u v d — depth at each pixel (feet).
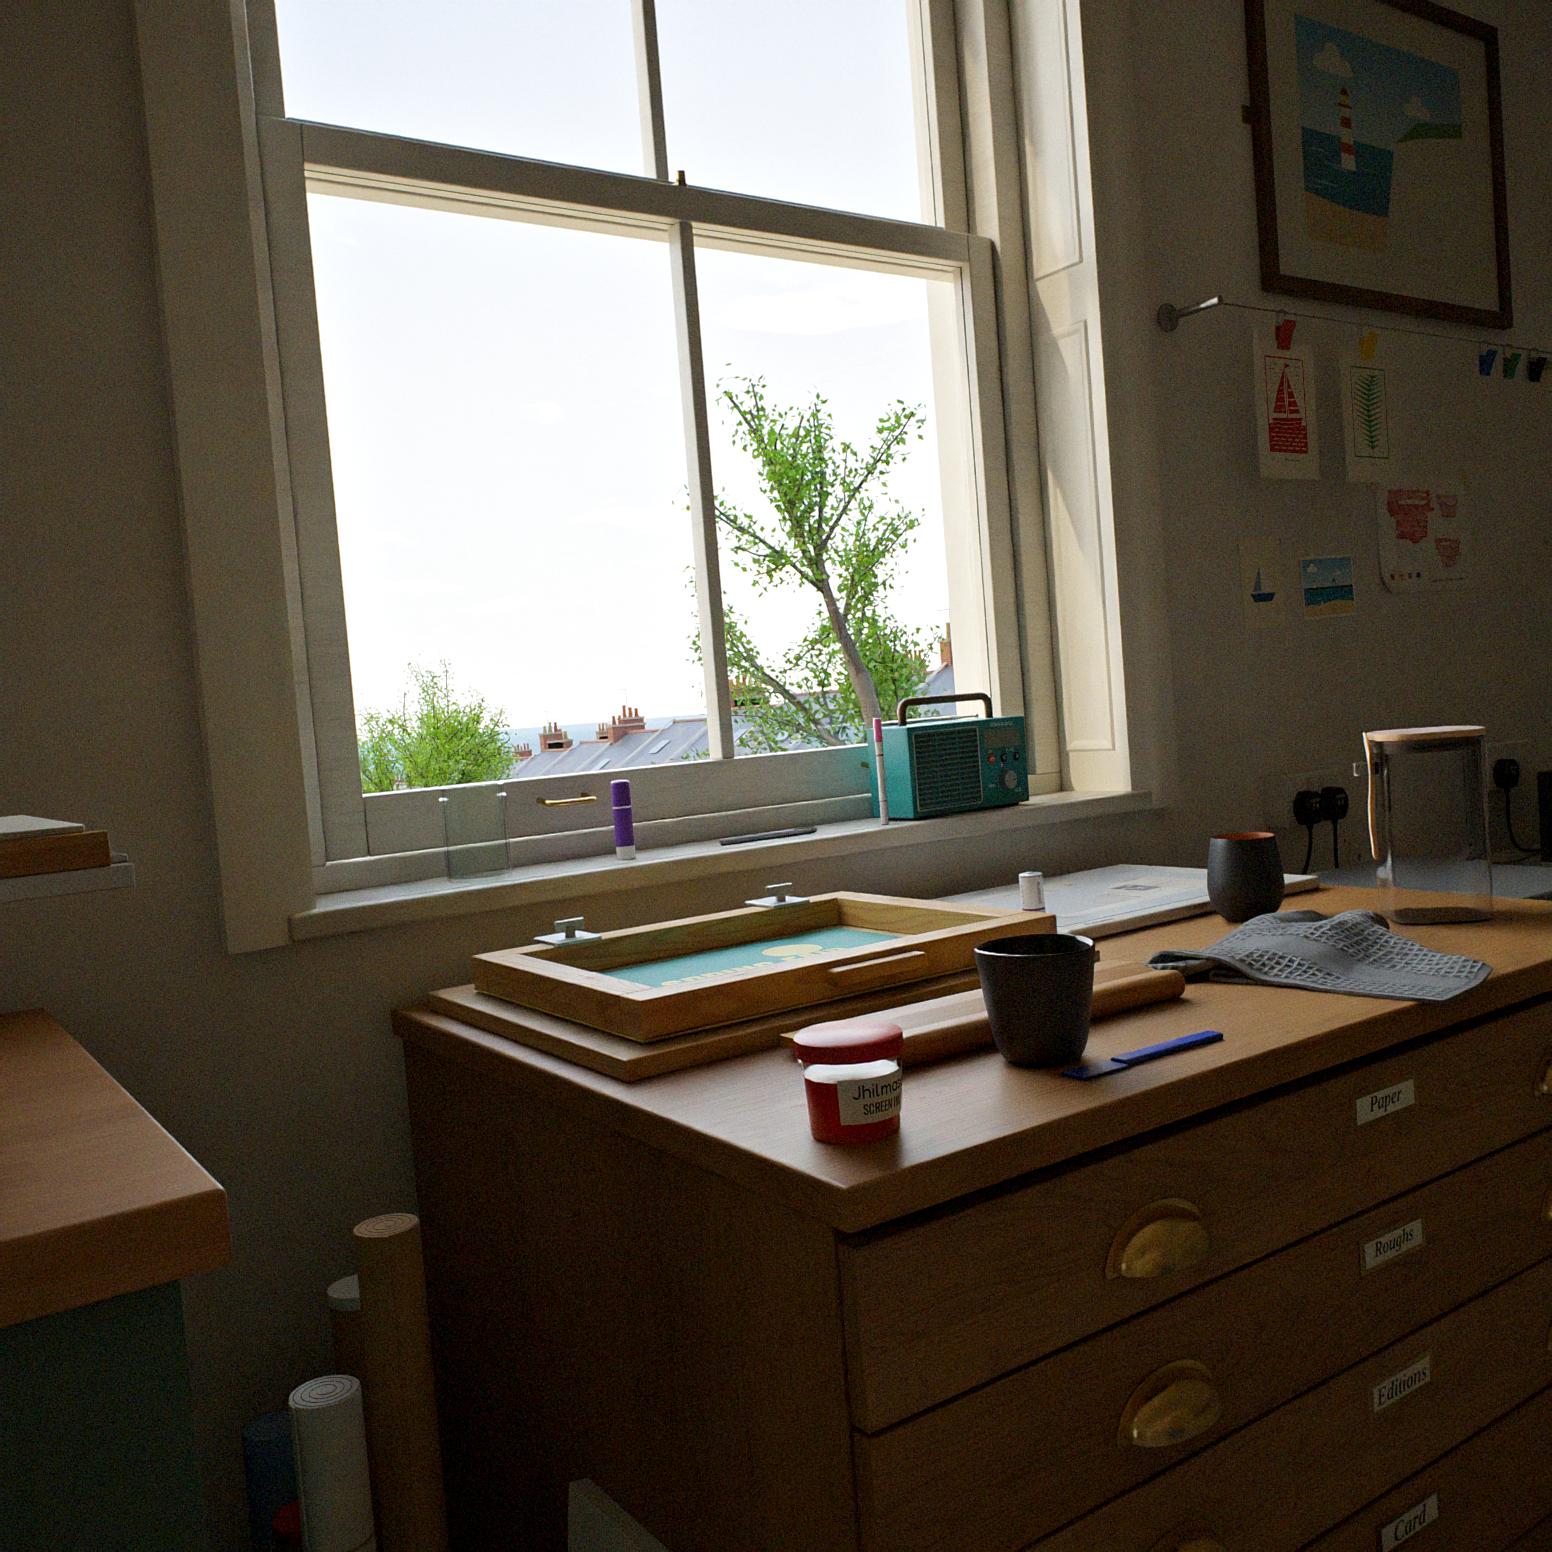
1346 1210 3.563
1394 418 7.654
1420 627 8.308
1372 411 7.538
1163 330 7.020
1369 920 4.320
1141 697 6.851
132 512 4.337
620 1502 3.637
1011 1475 2.904
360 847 5.193
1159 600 6.881
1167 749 6.910
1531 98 9.044
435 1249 4.645
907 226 6.686
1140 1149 3.130
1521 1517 4.033
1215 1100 3.215
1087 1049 3.472
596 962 4.667
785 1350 2.904
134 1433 2.265
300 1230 4.617
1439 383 8.431
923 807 6.117
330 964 4.676
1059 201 6.856
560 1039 3.797
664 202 5.934
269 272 4.972
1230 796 7.314
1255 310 7.445
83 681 4.258
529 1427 4.107
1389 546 8.123
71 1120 2.783
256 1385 4.536
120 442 4.319
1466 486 8.576
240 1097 4.512
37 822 2.539
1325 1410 3.510
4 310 4.142
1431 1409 3.776
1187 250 7.137
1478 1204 3.911
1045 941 3.529
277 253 5.032
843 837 5.774
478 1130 4.223
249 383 4.485
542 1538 4.104
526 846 5.518
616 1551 3.528
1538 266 9.085
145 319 4.360
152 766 4.367
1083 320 6.790
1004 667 7.031
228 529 4.422
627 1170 3.427
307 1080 4.632
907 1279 2.749
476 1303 4.374
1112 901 5.415
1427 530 8.343
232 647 4.423
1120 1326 3.095
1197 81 7.186
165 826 4.388
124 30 4.329
